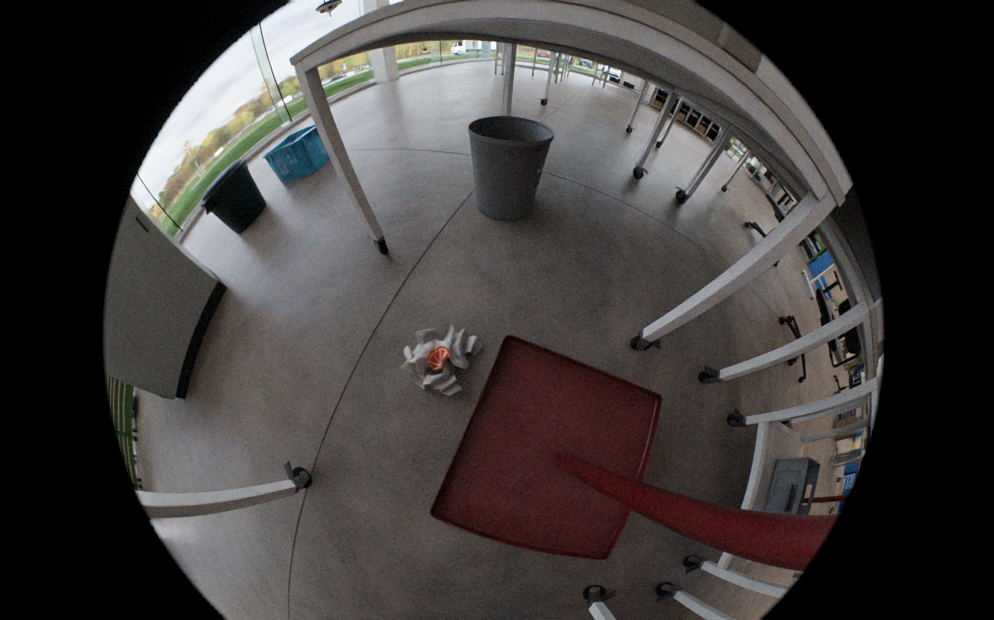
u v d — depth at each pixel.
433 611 0.347
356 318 0.684
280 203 0.967
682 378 0.649
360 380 0.614
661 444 0.569
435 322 0.689
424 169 1.003
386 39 0.191
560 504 0.449
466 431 0.505
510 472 0.478
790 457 0.297
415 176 0.977
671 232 0.929
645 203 1.002
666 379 0.647
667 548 0.419
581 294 0.746
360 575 0.376
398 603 0.347
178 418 0.400
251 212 0.858
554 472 0.479
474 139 0.551
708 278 0.837
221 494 0.155
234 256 0.810
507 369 0.566
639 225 0.915
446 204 0.887
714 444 0.555
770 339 0.741
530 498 0.455
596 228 0.874
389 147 1.140
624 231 0.885
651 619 0.260
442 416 0.592
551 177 1.005
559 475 0.476
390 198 0.907
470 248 0.796
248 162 1.687
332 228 0.840
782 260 1.175
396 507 0.490
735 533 0.053
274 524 0.385
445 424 0.585
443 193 0.917
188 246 0.966
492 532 0.420
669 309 0.748
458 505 0.443
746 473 0.486
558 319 0.708
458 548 0.455
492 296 0.727
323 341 0.650
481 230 0.832
